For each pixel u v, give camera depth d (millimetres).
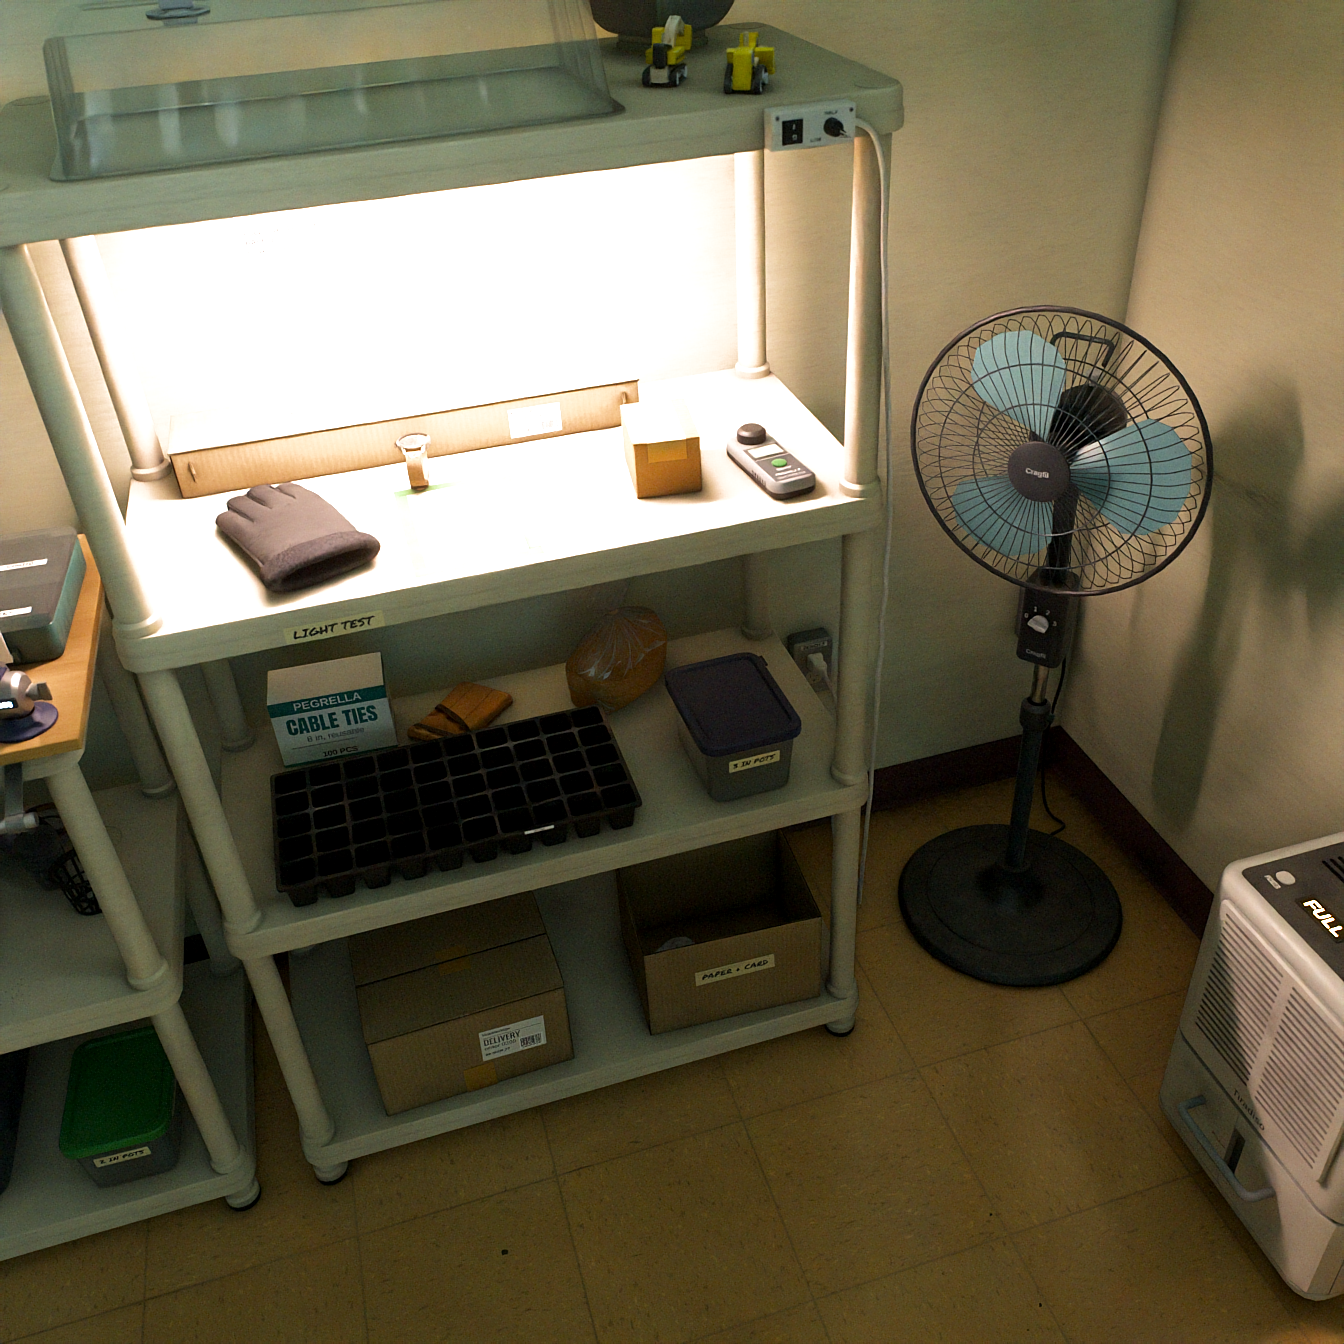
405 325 1791
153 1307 1832
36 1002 1643
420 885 1703
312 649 2031
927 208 1925
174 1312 1824
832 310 1971
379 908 1684
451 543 1514
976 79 1837
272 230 1670
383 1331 1786
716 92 1310
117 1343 1792
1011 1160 1953
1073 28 1838
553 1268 1848
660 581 2155
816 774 1848
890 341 2031
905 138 1855
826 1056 2124
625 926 2131
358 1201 1950
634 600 2161
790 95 1282
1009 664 2505
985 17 1792
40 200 1118
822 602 2282
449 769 1833
